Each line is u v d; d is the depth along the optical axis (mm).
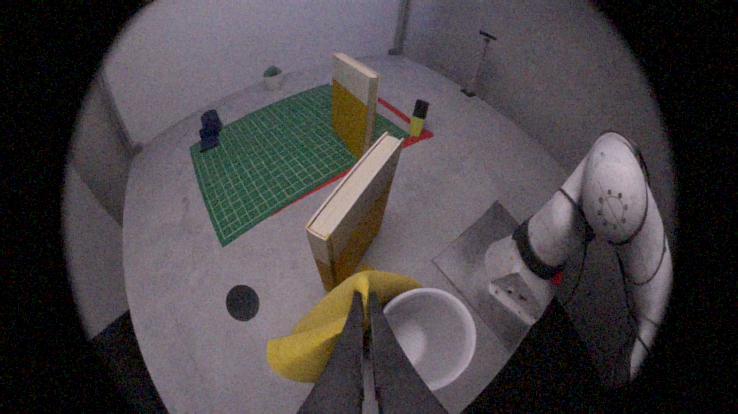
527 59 836
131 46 221
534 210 571
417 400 60
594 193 149
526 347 1133
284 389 290
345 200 227
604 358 788
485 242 482
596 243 905
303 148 595
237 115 679
